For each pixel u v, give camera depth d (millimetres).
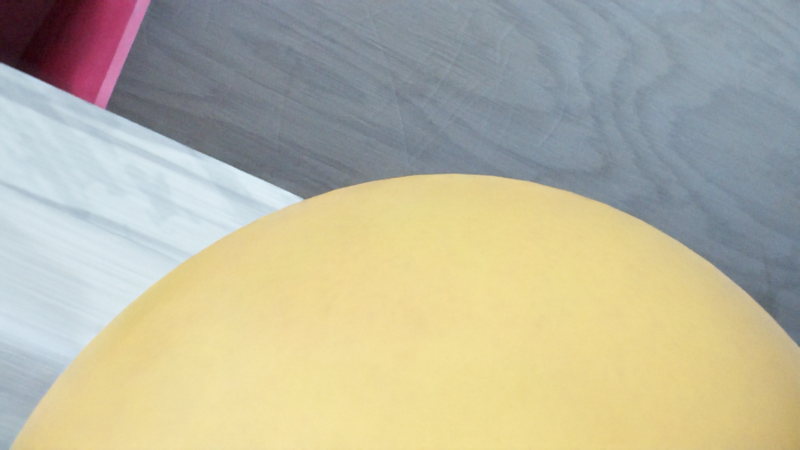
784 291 685
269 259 83
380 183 90
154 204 303
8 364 189
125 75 621
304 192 658
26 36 605
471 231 82
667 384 77
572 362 76
